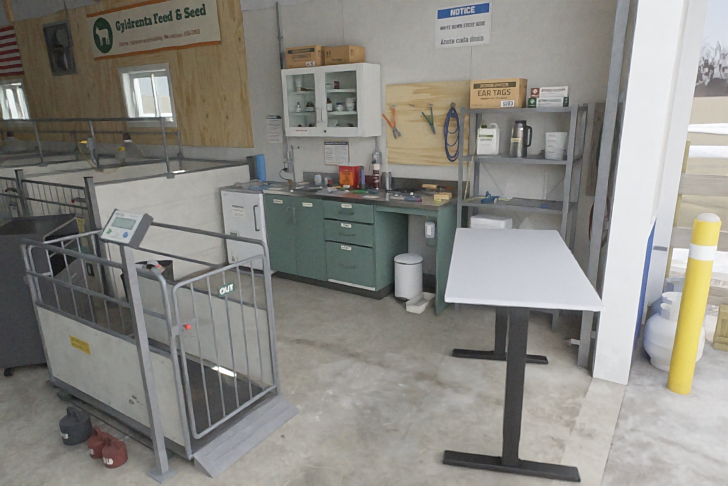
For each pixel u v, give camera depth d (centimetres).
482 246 267.3
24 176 463.8
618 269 273.5
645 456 229.5
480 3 365.7
